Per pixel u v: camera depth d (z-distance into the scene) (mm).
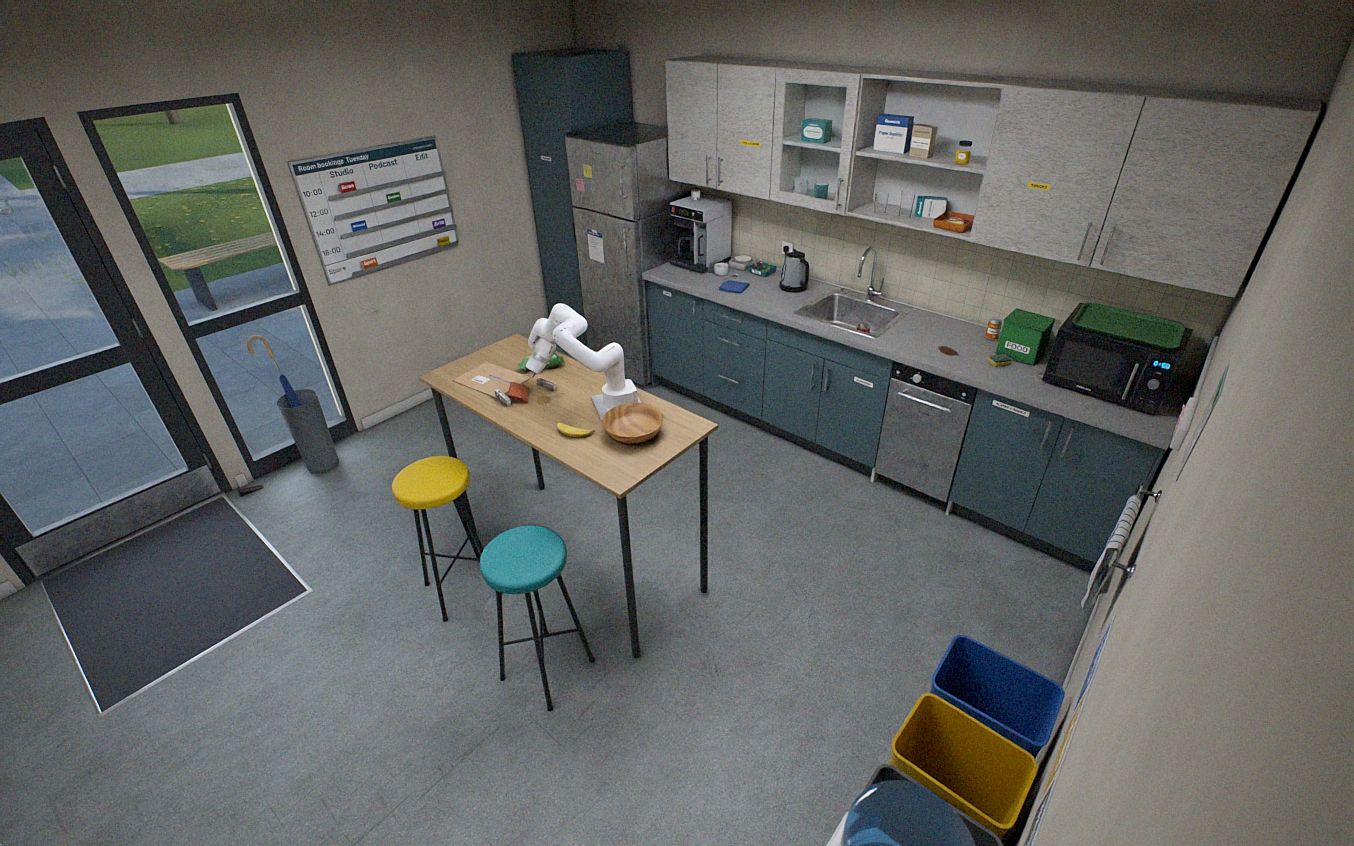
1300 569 505
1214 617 715
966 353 3423
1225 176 2493
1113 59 2819
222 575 3390
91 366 3249
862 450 3894
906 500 3837
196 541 3600
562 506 3824
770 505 3814
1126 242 2797
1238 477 944
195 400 3654
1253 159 2420
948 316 3800
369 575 3388
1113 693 1244
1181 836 503
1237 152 2441
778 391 4126
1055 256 3001
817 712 2728
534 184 4802
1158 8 2654
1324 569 454
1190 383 3148
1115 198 2754
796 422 4141
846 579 3336
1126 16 2730
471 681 2866
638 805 2425
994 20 3038
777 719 2704
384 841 2329
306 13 3429
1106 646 1799
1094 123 2689
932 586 3290
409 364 4610
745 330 4084
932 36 3234
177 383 3560
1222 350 2380
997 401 3211
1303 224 1525
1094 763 1094
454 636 3065
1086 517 3170
